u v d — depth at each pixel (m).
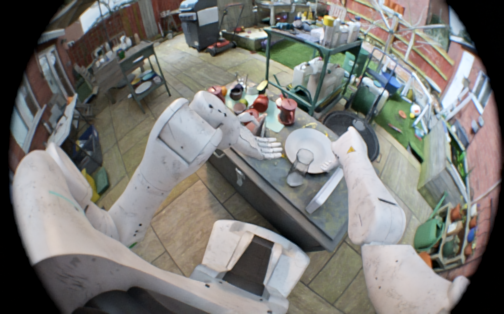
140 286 0.068
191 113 0.244
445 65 1.691
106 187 1.293
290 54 2.630
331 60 2.616
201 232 1.174
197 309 0.080
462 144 0.969
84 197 0.114
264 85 0.974
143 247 1.070
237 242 0.804
